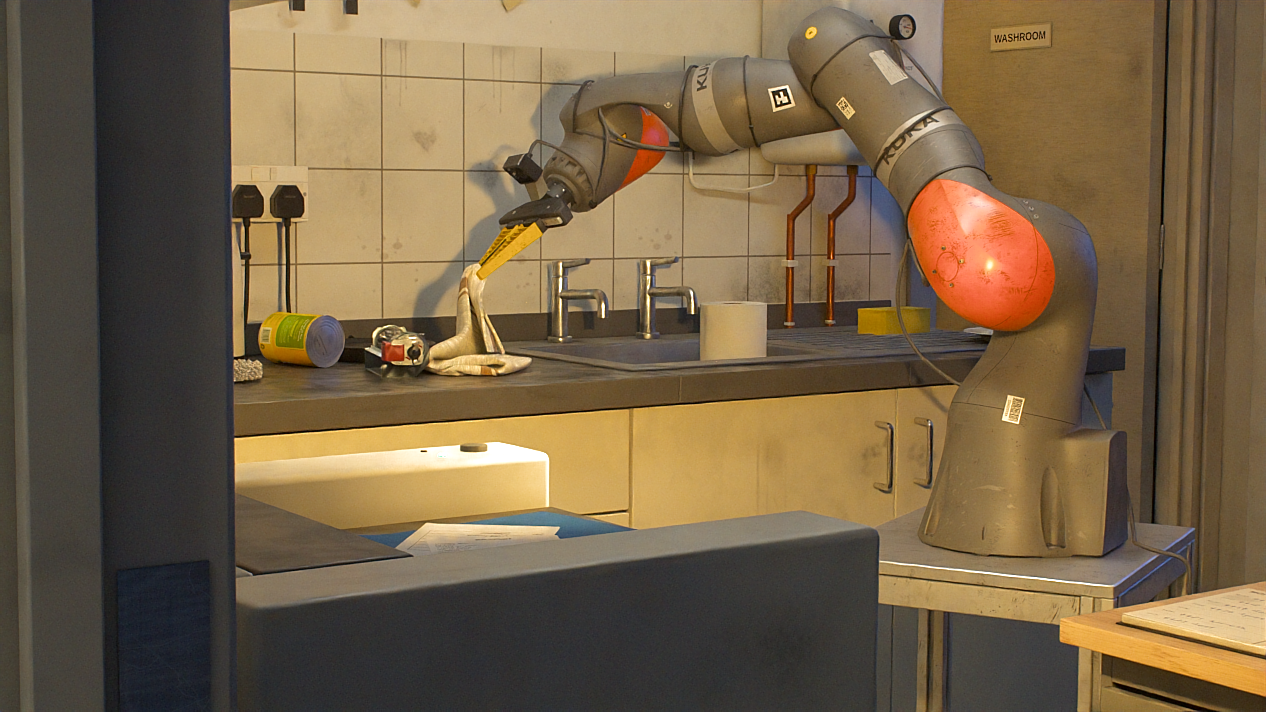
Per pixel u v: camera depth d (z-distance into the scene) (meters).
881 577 2.274
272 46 2.851
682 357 3.185
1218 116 4.147
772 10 3.345
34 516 0.589
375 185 2.968
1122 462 2.363
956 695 2.998
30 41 0.578
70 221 0.589
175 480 0.628
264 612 0.745
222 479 0.638
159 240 0.619
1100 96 4.312
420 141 3.009
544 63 3.134
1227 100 4.161
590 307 3.222
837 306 3.541
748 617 0.888
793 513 0.969
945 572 2.232
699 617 0.871
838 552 0.918
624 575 0.844
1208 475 4.215
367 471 1.118
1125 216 4.267
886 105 2.476
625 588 0.845
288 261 2.831
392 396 2.349
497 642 0.807
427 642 0.787
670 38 3.290
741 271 3.408
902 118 2.465
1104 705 1.899
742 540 0.893
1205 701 1.819
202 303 0.629
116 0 0.605
